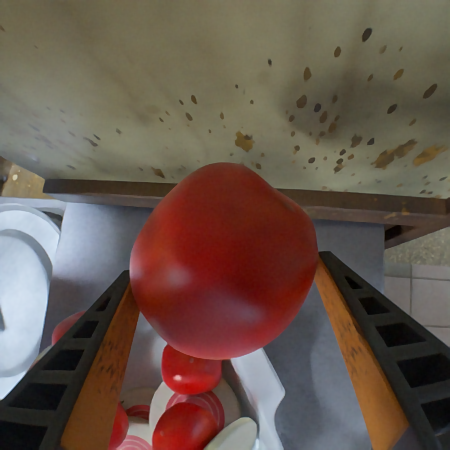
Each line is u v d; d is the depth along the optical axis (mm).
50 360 65
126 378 324
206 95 156
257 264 67
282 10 99
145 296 75
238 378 280
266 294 67
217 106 165
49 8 103
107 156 256
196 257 65
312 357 301
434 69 112
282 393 251
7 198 800
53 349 68
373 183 246
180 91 155
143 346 329
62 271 378
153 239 73
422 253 1163
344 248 321
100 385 64
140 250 78
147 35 117
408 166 205
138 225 372
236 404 284
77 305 363
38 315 573
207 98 158
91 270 370
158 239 72
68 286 371
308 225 86
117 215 381
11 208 663
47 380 60
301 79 134
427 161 193
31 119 199
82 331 76
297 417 290
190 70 137
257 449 282
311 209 283
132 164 269
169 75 142
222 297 66
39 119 198
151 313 77
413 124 154
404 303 1134
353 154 201
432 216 257
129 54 129
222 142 207
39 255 611
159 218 76
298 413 290
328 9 95
